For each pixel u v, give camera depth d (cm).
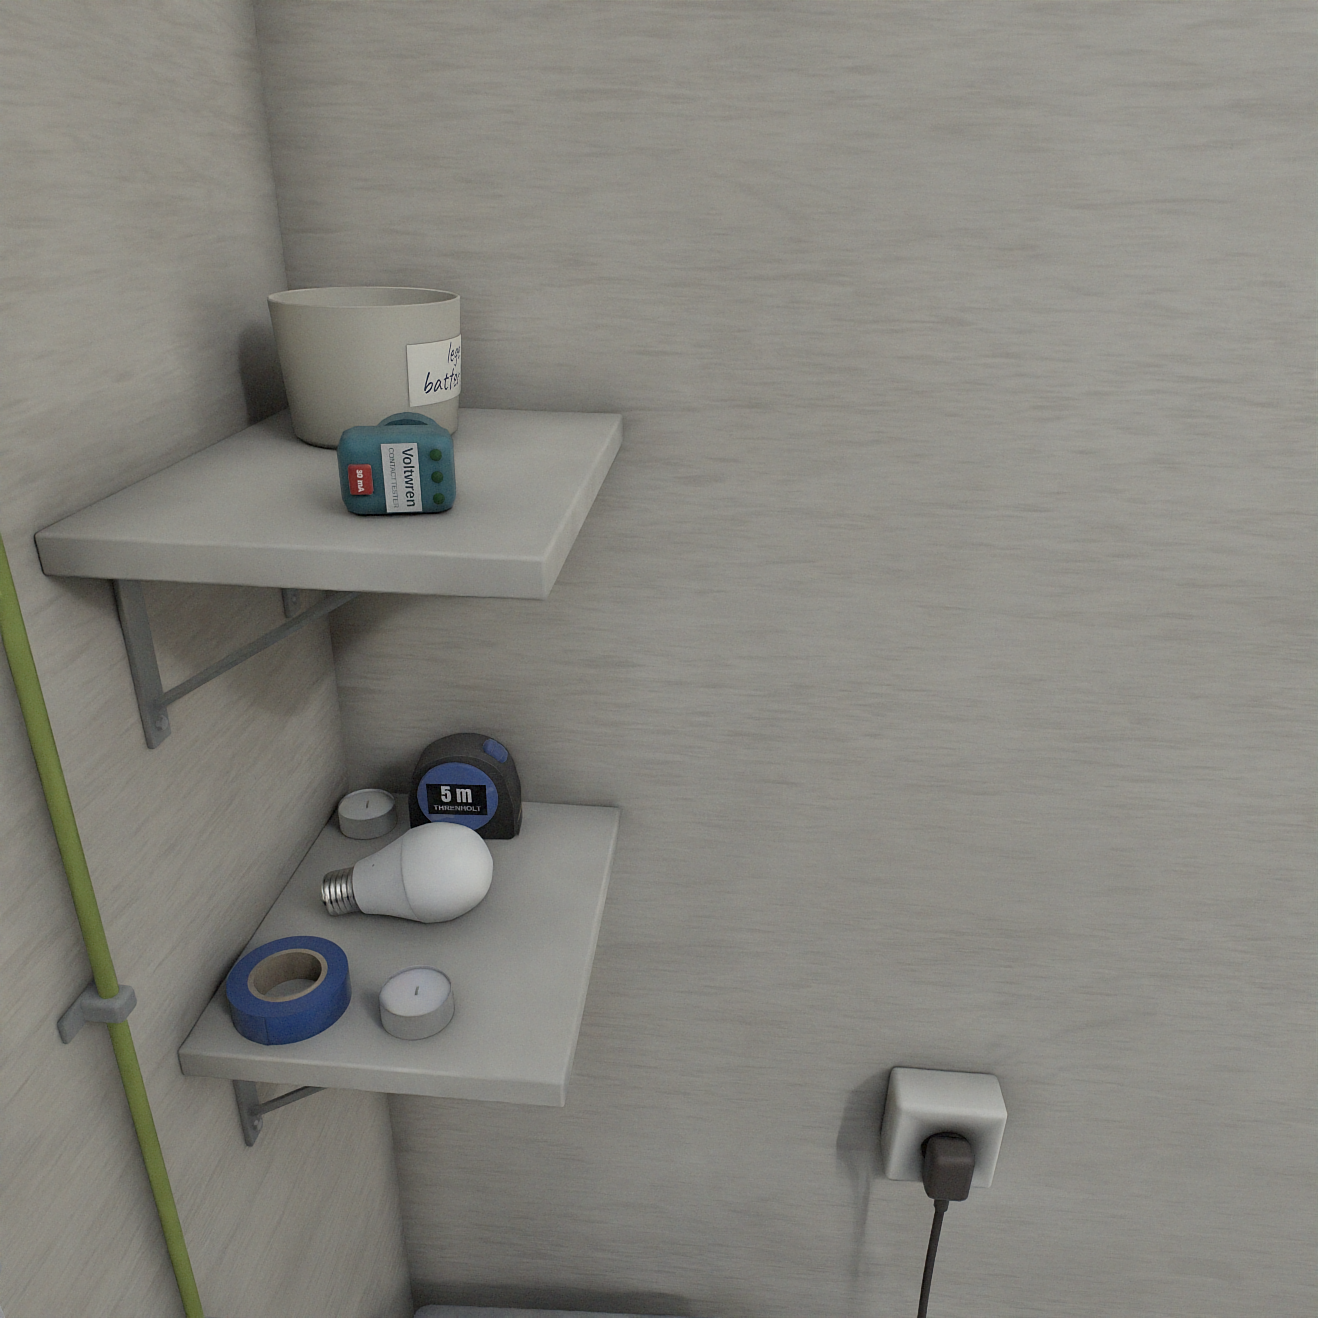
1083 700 67.6
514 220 58.2
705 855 75.3
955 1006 79.3
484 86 55.4
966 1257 91.0
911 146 54.9
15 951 40.0
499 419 59.5
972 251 56.8
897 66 53.4
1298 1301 89.8
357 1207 82.4
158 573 39.9
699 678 69.3
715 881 76.2
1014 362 59.1
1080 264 56.6
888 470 62.3
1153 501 61.7
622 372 61.2
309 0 54.4
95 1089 45.8
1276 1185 84.2
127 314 45.1
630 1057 84.4
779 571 65.6
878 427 61.3
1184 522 62.1
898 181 55.7
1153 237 55.8
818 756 71.0
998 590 64.9
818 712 69.6
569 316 60.1
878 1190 88.4
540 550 39.0
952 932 76.3
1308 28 51.2
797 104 54.5
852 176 55.8
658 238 57.9
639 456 63.2
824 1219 90.5
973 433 60.9
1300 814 69.7
